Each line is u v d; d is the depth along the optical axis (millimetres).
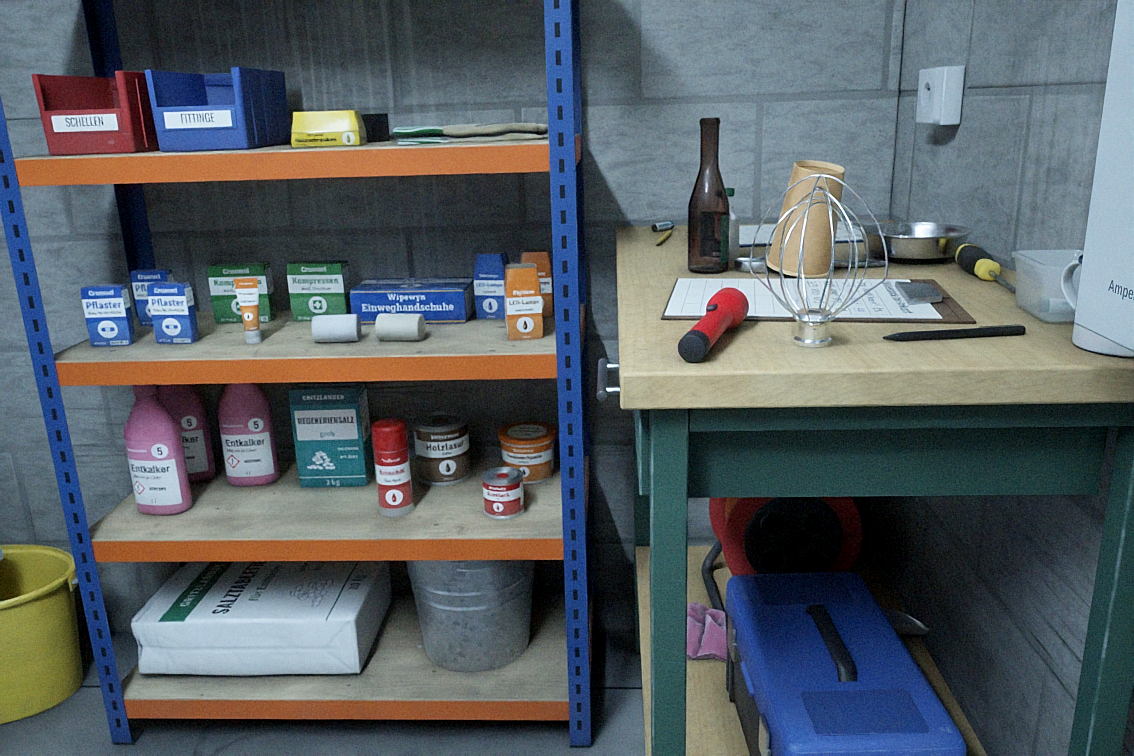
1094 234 673
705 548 1844
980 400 792
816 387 795
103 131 1454
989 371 784
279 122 1610
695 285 1143
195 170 1395
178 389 1779
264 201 1783
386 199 1772
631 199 1749
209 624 1704
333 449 1761
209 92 1651
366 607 1780
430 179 1756
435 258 1800
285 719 1776
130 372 1498
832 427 831
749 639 1224
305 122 1437
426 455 1764
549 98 1337
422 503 1700
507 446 1759
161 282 1581
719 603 1607
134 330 1601
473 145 1367
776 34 1650
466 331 1611
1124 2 629
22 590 1958
